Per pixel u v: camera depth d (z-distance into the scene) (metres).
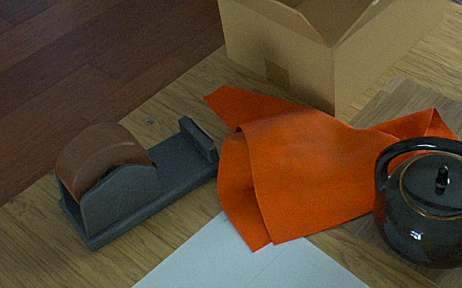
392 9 0.873
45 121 1.915
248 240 0.736
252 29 0.884
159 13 2.311
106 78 2.055
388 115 0.882
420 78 0.942
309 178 0.789
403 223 0.674
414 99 0.905
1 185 1.739
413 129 0.845
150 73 2.071
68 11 2.321
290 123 0.815
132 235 0.744
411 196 0.677
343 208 0.765
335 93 0.848
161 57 2.130
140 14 2.307
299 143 0.808
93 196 0.683
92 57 2.131
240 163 0.769
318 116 0.843
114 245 0.734
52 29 2.243
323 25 1.023
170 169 0.788
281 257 0.721
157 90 2.012
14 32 2.230
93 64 2.104
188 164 0.794
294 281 0.699
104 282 0.700
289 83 0.905
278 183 0.777
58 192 0.790
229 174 0.767
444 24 1.037
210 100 0.906
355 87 0.890
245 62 0.951
